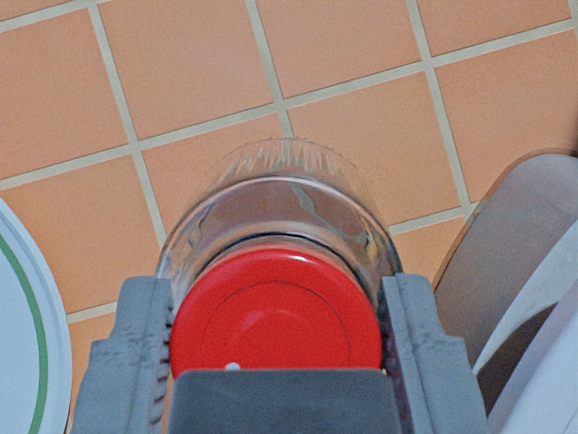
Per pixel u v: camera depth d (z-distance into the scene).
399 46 0.426
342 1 0.424
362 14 0.425
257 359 0.281
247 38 0.427
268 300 0.280
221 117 0.431
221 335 0.281
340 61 0.427
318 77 0.428
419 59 0.426
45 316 0.427
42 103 0.432
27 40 0.430
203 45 0.428
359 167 0.432
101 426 0.236
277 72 0.428
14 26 0.429
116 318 0.284
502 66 0.426
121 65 0.430
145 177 0.435
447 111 0.428
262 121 0.431
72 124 0.433
